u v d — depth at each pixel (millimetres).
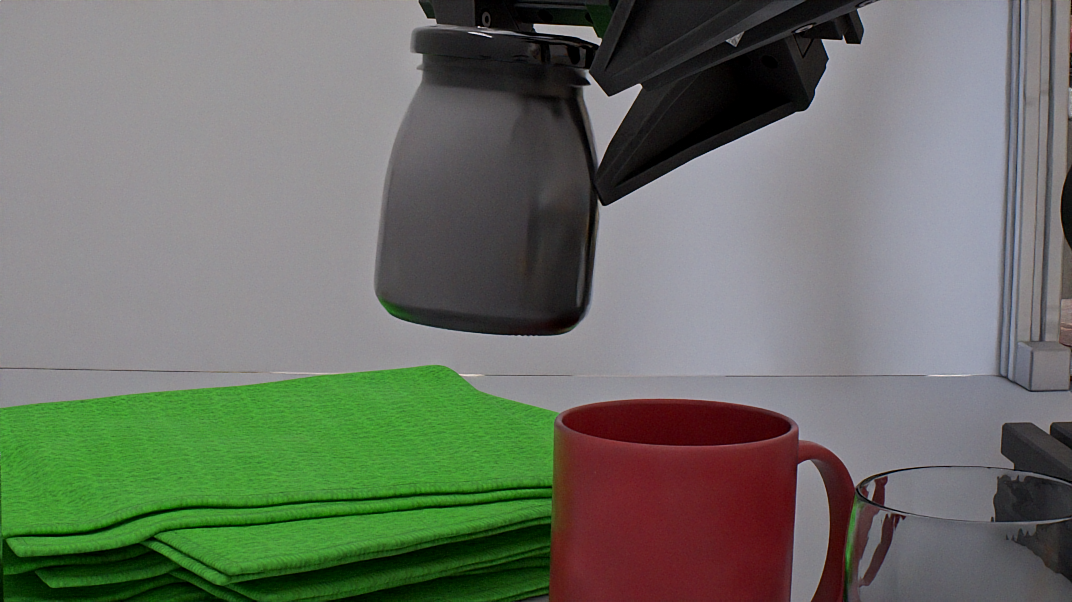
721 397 1214
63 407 941
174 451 854
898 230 1272
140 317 1296
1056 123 1233
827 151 1270
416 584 797
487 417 913
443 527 770
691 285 1280
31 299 1298
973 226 1270
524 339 1287
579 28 1271
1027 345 1228
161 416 940
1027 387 1219
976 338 1275
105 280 1295
